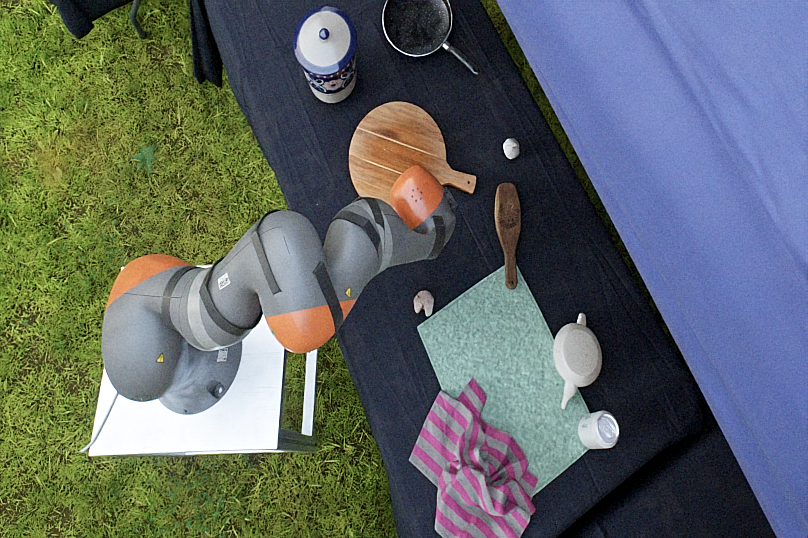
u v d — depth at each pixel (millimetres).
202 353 1592
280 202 2732
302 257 1228
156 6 3043
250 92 2093
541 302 1879
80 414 2456
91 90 2886
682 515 1708
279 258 1219
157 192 2743
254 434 1725
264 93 2090
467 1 2215
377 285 1889
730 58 760
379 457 2414
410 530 1779
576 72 871
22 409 2456
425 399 1788
